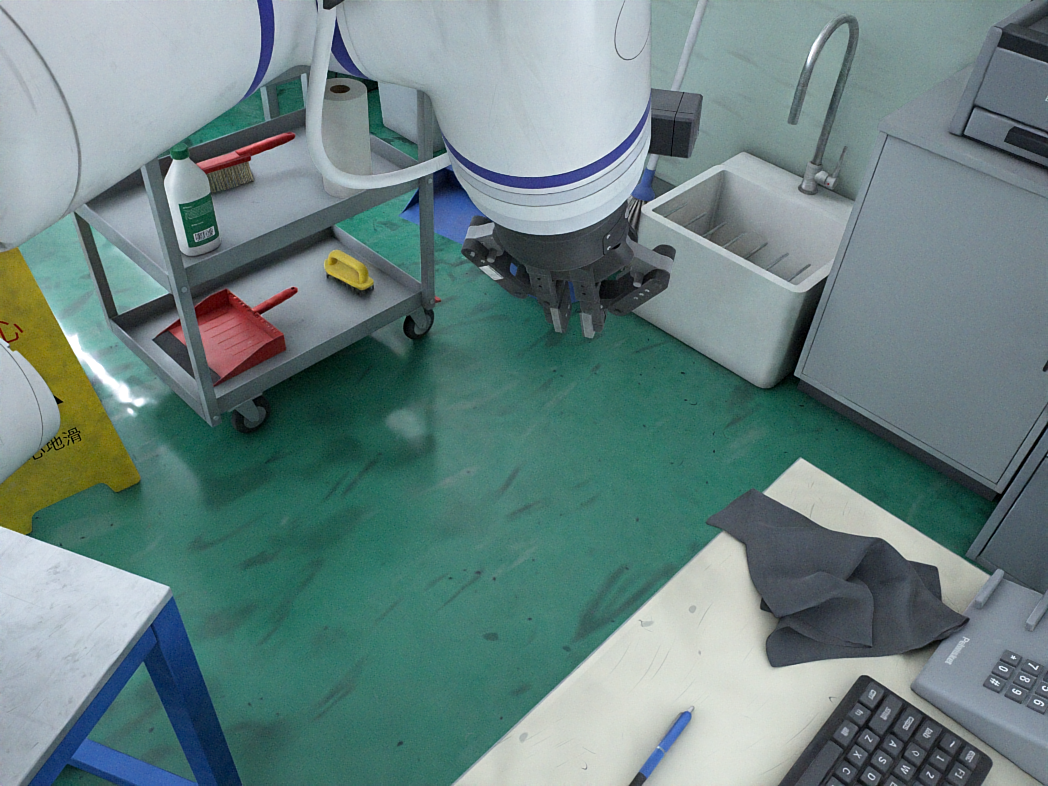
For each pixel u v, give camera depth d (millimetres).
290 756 1590
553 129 367
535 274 541
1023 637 923
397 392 2279
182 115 309
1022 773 855
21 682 908
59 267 2579
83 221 1976
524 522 1999
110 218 1921
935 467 2182
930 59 2154
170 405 2202
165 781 1409
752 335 2291
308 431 2164
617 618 1832
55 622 959
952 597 998
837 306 2128
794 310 2177
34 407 888
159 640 1007
